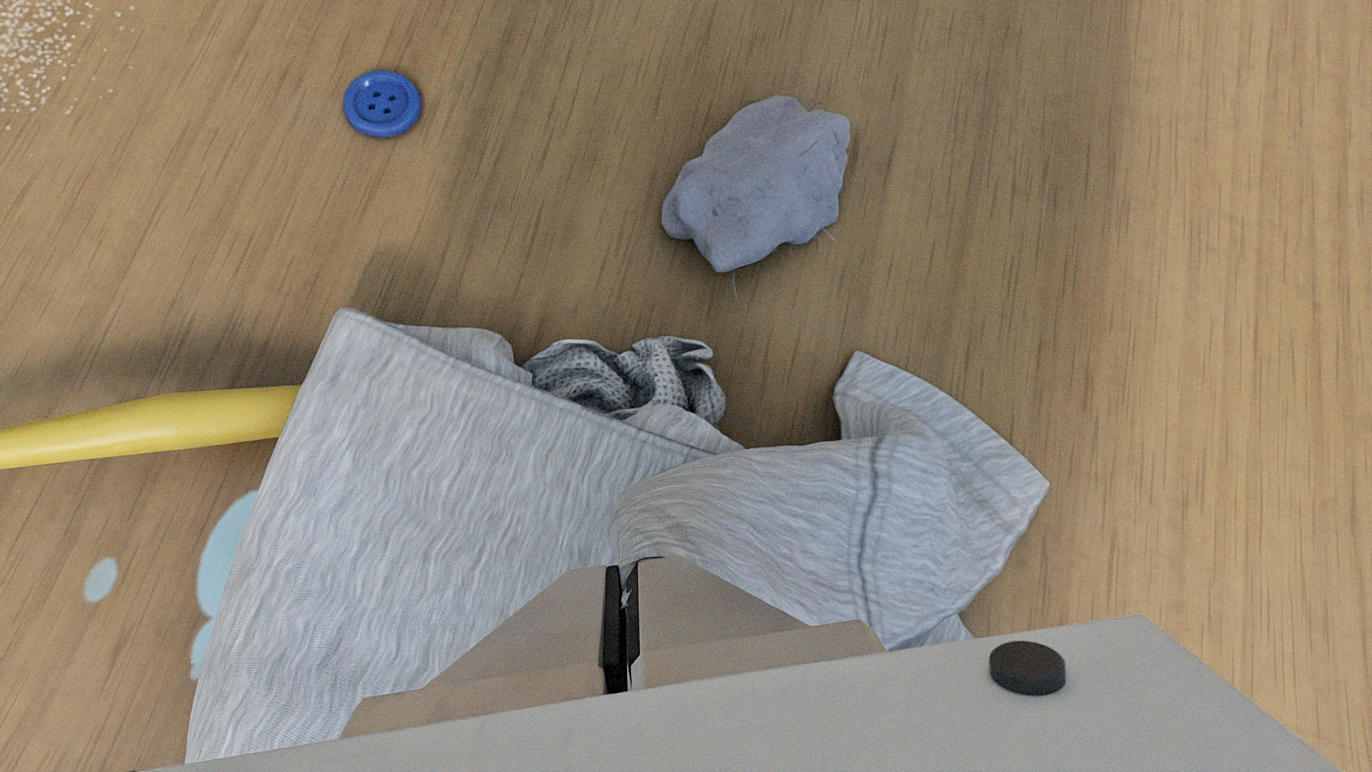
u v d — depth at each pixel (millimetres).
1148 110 266
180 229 227
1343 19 282
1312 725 211
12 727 188
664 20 262
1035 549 219
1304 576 223
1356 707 213
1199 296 246
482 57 252
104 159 232
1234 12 281
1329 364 243
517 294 230
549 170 242
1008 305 241
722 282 236
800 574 162
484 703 91
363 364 196
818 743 68
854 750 67
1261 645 216
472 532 190
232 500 207
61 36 243
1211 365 240
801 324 234
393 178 237
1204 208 256
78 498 204
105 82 239
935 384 231
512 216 237
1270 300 248
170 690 193
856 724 70
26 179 228
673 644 102
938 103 260
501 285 230
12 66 238
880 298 238
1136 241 250
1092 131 261
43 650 193
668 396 205
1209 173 260
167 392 214
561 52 255
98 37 244
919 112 259
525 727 75
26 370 213
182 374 215
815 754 67
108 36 244
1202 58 274
